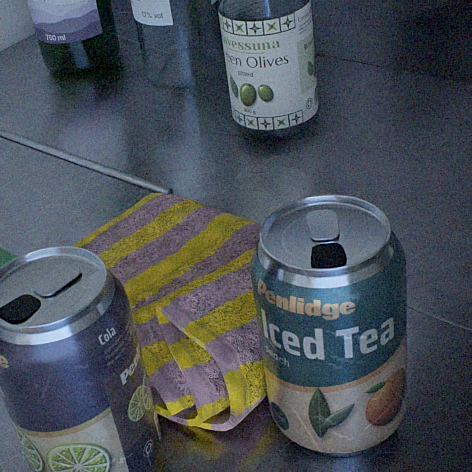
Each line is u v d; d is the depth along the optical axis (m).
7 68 0.865
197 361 0.435
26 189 0.652
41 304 0.361
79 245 0.571
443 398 0.429
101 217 0.604
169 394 0.430
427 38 0.687
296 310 0.353
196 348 0.441
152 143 0.690
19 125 0.756
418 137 0.631
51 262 0.385
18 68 0.860
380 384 0.378
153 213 0.579
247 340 0.429
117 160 0.677
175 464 0.424
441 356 0.452
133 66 0.817
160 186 0.618
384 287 0.350
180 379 0.435
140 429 0.394
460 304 0.482
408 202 0.568
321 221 0.373
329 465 0.408
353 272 0.345
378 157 0.618
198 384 0.427
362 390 0.375
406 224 0.549
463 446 0.404
